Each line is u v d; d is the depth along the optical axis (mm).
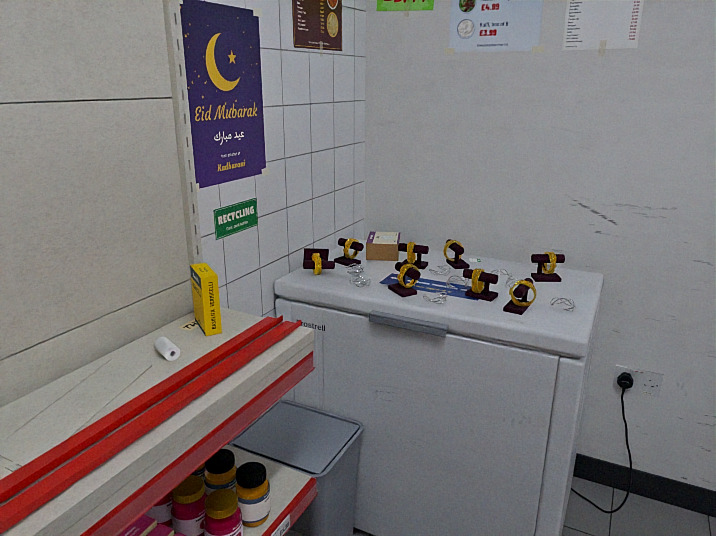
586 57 1681
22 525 685
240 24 1377
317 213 1858
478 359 1427
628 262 1796
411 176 2050
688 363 1802
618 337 1879
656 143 1663
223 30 1326
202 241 1373
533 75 1763
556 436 1391
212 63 1310
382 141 2062
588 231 1824
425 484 1624
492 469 1505
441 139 1958
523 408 1410
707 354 1768
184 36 1220
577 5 1652
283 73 1568
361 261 1833
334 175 1923
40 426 872
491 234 1976
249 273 1567
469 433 1505
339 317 1590
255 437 1566
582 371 1314
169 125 1187
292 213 1720
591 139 1740
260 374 1064
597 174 1762
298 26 1597
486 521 1564
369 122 2063
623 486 2015
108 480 764
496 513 1540
